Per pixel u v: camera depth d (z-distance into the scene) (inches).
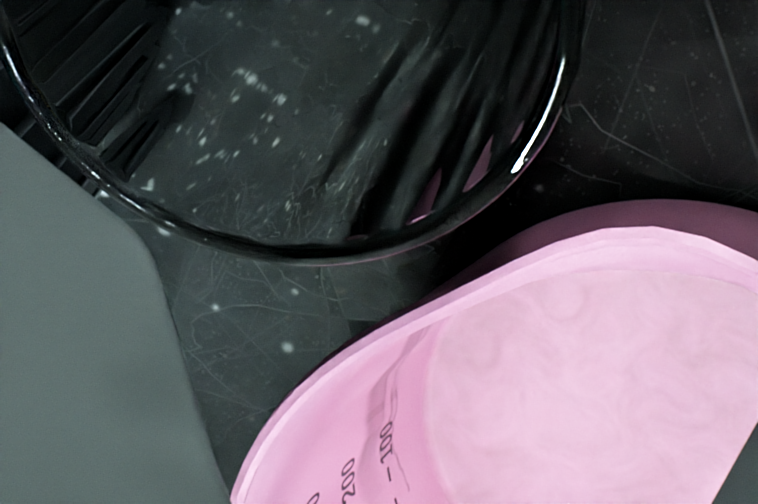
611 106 10.79
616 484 11.81
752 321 10.91
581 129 10.93
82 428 2.41
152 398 2.50
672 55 10.51
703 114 10.61
